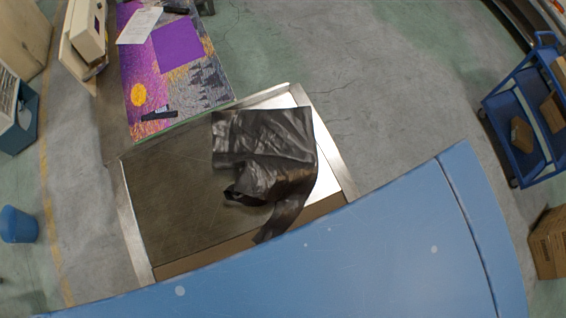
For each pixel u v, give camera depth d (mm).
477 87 1777
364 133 1637
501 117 1519
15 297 1219
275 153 746
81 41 660
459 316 231
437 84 1771
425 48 1889
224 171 734
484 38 1992
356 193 705
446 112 1692
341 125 1655
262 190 643
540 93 1178
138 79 840
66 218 1462
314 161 734
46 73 1896
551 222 1185
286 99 804
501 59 1910
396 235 269
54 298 1266
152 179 728
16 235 1164
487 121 1673
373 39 1900
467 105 1716
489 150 1594
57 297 1272
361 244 267
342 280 255
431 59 1851
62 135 1667
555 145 1050
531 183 1244
